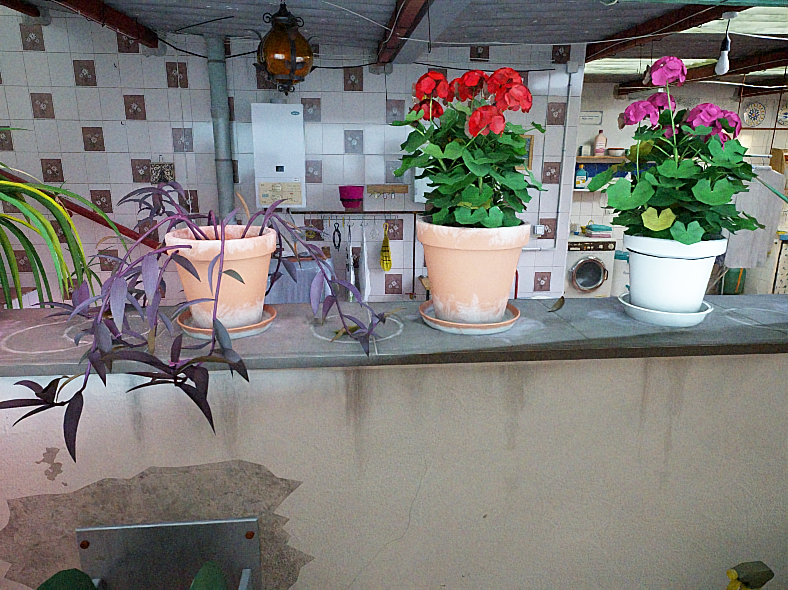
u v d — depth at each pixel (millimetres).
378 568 1073
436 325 1055
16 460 940
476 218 954
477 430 1014
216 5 2746
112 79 3596
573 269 6268
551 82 3879
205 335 988
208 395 943
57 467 951
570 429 1033
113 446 951
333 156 3864
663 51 4248
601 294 6419
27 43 3493
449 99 1099
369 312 1178
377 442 1000
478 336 1030
